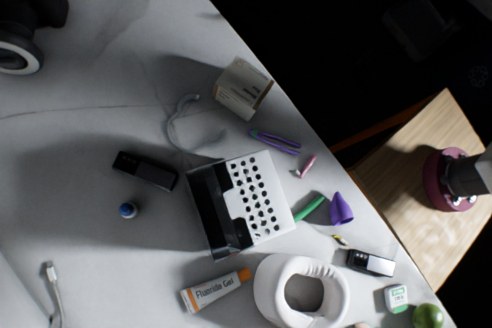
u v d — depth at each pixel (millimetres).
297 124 583
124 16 542
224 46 579
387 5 2053
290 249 529
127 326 441
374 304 546
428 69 2019
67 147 473
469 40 2241
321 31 1840
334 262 544
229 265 498
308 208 537
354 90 1806
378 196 646
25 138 458
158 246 477
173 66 545
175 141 518
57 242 441
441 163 654
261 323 491
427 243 654
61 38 504
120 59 524
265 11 1768
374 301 548
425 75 1997
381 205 643
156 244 477
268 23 1755
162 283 467
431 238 660
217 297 467
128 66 525
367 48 1907
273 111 576
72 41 508
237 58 513
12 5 398
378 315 544
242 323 484
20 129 458
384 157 670
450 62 1880
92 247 453
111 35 528
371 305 545
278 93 587
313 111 1704
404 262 580
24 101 468
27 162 452
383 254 572
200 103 543
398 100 1880
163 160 507
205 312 474
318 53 1797
